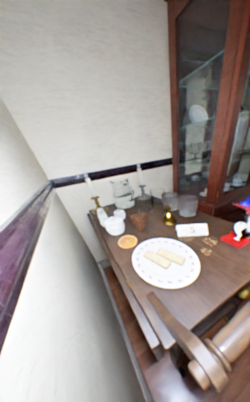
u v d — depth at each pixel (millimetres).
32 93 484
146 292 256
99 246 929
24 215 184
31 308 130
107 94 585
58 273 229
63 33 458
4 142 276
